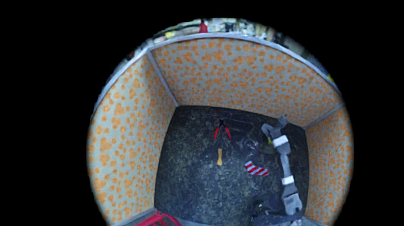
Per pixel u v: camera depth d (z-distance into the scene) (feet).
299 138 2.500
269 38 2.838
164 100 1.966
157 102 1.722
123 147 1.037
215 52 1.012
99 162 0.554
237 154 2.323
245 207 2.007
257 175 2.203
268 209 1.486
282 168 1.014
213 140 2.399
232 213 1.968
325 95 0.996
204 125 2.500
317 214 1.352
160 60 1.032
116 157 0.892
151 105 1.553
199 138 2.406
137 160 1.427
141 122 1.395
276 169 2.242
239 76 1.504
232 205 2.020
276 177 2.190
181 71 1.421
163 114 2.105
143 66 0.863
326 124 1.531
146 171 1.731
